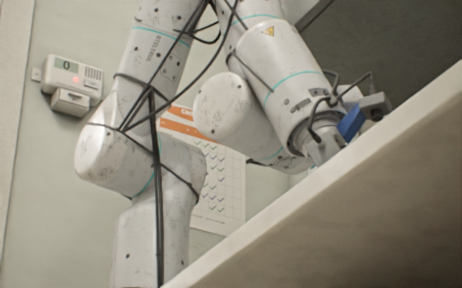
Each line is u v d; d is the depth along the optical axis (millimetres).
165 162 1702
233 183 2185
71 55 2120
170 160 1708
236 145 1509
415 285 1149
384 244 1058
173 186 1693
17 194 1915
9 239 1866
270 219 1041
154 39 1696
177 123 2180
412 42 1763
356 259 1090
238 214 2155
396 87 1880
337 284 1147
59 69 2039
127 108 1681
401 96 1906
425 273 1121
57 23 2139
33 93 2032
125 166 1665
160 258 1598
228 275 1126
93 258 1936
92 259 1934
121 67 1714
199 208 2111
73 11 2174
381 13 1695
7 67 2011
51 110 2036
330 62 1813
